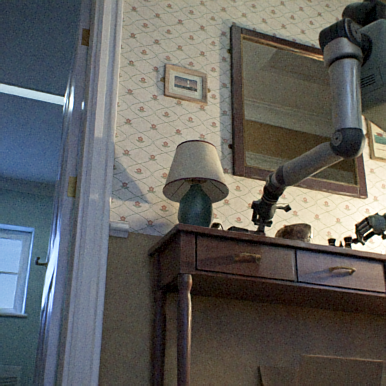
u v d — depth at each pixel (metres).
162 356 2.102
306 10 3.140
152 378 2.082
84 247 2.191
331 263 2.220
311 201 2.693
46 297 2.795
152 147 2.481
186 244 2.021
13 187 6.630
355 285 2.224
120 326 2.157
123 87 2.536
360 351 2.501
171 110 2.586
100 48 2.540
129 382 2.098
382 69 1.892
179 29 2.769
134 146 2.451
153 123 2.527
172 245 2.123
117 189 2.350
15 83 4.909
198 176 2.169
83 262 2.169
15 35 4.353
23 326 6.161
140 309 2.208
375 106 1.924
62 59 4.604
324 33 1.897
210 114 2.658
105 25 2.592
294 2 3.128
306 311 2.473
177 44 2.733
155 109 2.557
